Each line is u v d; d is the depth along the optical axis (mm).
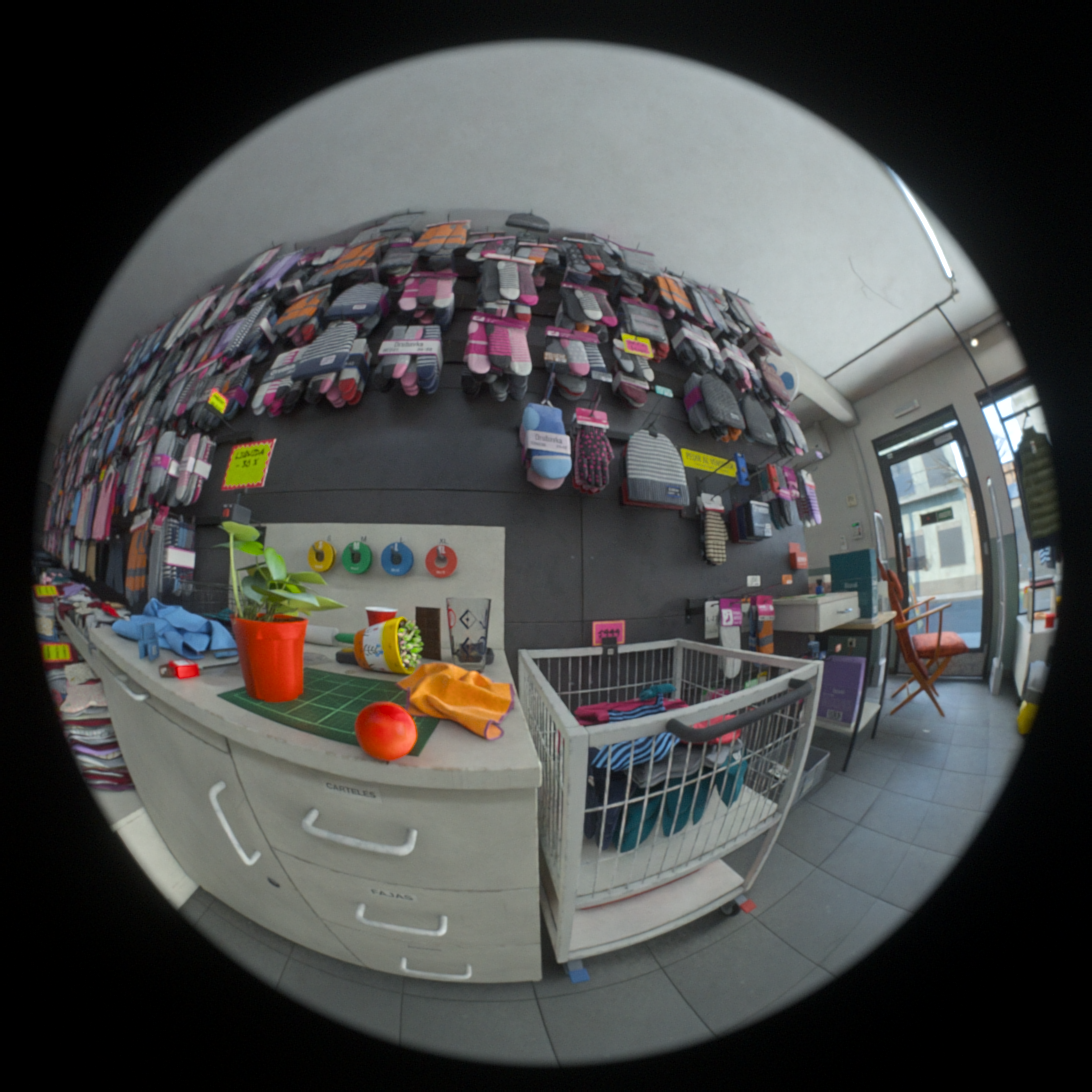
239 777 152
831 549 2225
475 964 137
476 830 210
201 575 584
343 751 188
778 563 1058
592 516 901
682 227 782
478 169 505
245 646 216
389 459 799
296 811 165
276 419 722
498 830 214
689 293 992
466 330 914
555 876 304
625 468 830
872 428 1534
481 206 738
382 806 195
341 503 752
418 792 207
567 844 252
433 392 855
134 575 329
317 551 649
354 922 123
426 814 204
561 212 801
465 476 840
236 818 125
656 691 630
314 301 642
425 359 704
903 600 1304
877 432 1484
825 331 1097
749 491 1070
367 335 800
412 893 171
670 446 837
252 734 157
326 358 588
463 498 830
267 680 227
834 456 2092
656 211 720
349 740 207
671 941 228
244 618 224
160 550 385
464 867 196
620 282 953
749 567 1013
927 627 856
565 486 897
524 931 180
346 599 707
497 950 159
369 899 151
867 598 781
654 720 301
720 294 1182
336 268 598
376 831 186
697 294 966
